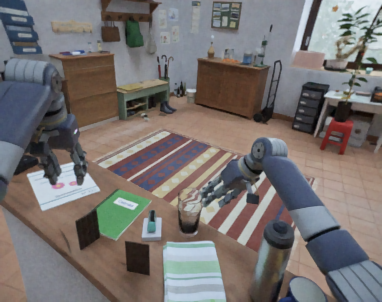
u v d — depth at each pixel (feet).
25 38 10.305
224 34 16.080
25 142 1.300
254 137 13.219
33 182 3.668
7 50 10.200
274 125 14.825
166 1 15.760
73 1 11.503
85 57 11.588
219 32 16.227
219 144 12.289
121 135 12.570
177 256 2.633
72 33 11.816
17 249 4.491
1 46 10.052
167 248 2.666
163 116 15.172
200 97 17.016
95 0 12.240
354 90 13.003
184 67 18.683
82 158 2.011
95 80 12.384
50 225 3.007
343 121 11.805
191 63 18.214
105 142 11.826
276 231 1.972
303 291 2.297
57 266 3.591
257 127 14.436
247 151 11.806
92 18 12.353
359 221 8.151
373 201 9.090
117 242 2.827
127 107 14.229
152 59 16.229
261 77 14.613
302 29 14.255
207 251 2.706
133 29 13.814
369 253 7.125
